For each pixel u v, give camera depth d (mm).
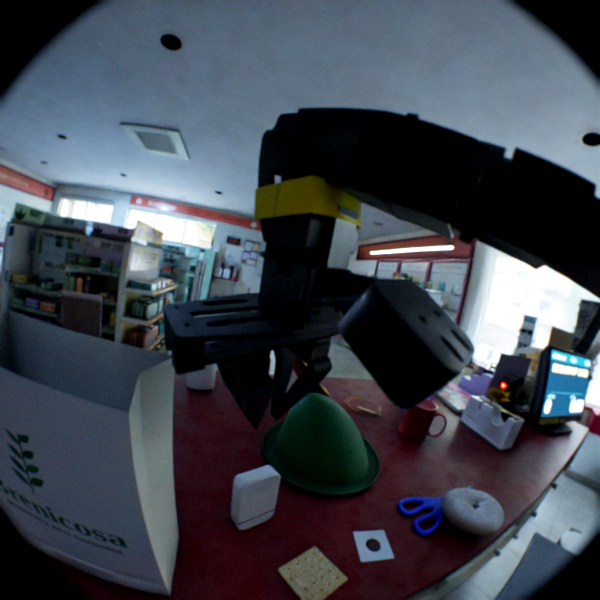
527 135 1155
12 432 66
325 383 808
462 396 846
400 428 556
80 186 4939
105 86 1329
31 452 70
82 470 81
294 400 183
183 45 1029
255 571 169
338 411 401
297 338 153
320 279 115
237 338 107
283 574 170
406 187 87
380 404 713
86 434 80
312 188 98
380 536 241
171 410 164
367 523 266
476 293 2969
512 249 82
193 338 96
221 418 469
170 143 2620
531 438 536
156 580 101
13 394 66
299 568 181
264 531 230
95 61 956
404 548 218
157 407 142
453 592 536
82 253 1752
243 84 1518
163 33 873
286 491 312
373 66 1136
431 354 65
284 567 180
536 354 840
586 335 775
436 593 345
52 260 1641
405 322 71
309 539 229
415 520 264
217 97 1706
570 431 542
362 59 1096
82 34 597
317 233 110
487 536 217
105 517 86
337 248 121
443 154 75
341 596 148
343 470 347
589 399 1443
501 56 664
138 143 2595
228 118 2060
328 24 855
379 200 99
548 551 139
